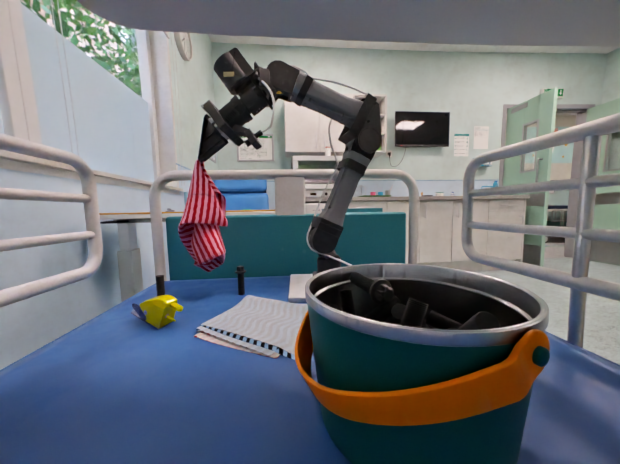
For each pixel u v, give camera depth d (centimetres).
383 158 341.5
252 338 39.7
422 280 32.9
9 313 77.5
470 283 29.0
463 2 26.8
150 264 155.3
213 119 55.0
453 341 15.1
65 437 24.3
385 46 322.0
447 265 309.4
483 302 27.3
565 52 349.2
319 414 26.1
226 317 46.7
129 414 26.6
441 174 351.2
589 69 356.4
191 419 25.9
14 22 93.9
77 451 22.8
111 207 121.7
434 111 341.9
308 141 297.9
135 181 136.7
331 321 19.2
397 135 331.5
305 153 308.2
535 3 27.4
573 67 354.0
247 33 30.5
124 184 132.0
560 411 26.1
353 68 326.7
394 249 90.1
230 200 238.6
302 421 25.2
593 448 22.4
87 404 28.1
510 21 29.8
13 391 30.8
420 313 20.3
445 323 25.1
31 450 23.1
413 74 334.5
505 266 54.4
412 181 88.2
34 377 33.2
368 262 89.7
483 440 16.7
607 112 340.3
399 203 289.6
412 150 344.2
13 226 79.0
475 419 16.3
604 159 343.4
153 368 34.0
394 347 16.2
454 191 355.3
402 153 343.3
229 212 102.6
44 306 87.9
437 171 350.3
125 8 26.9
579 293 41.8
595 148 39.4
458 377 15.0
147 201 153.8
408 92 336.2
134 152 166.5
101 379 32.1
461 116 346.0
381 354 16.8
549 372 32.0
